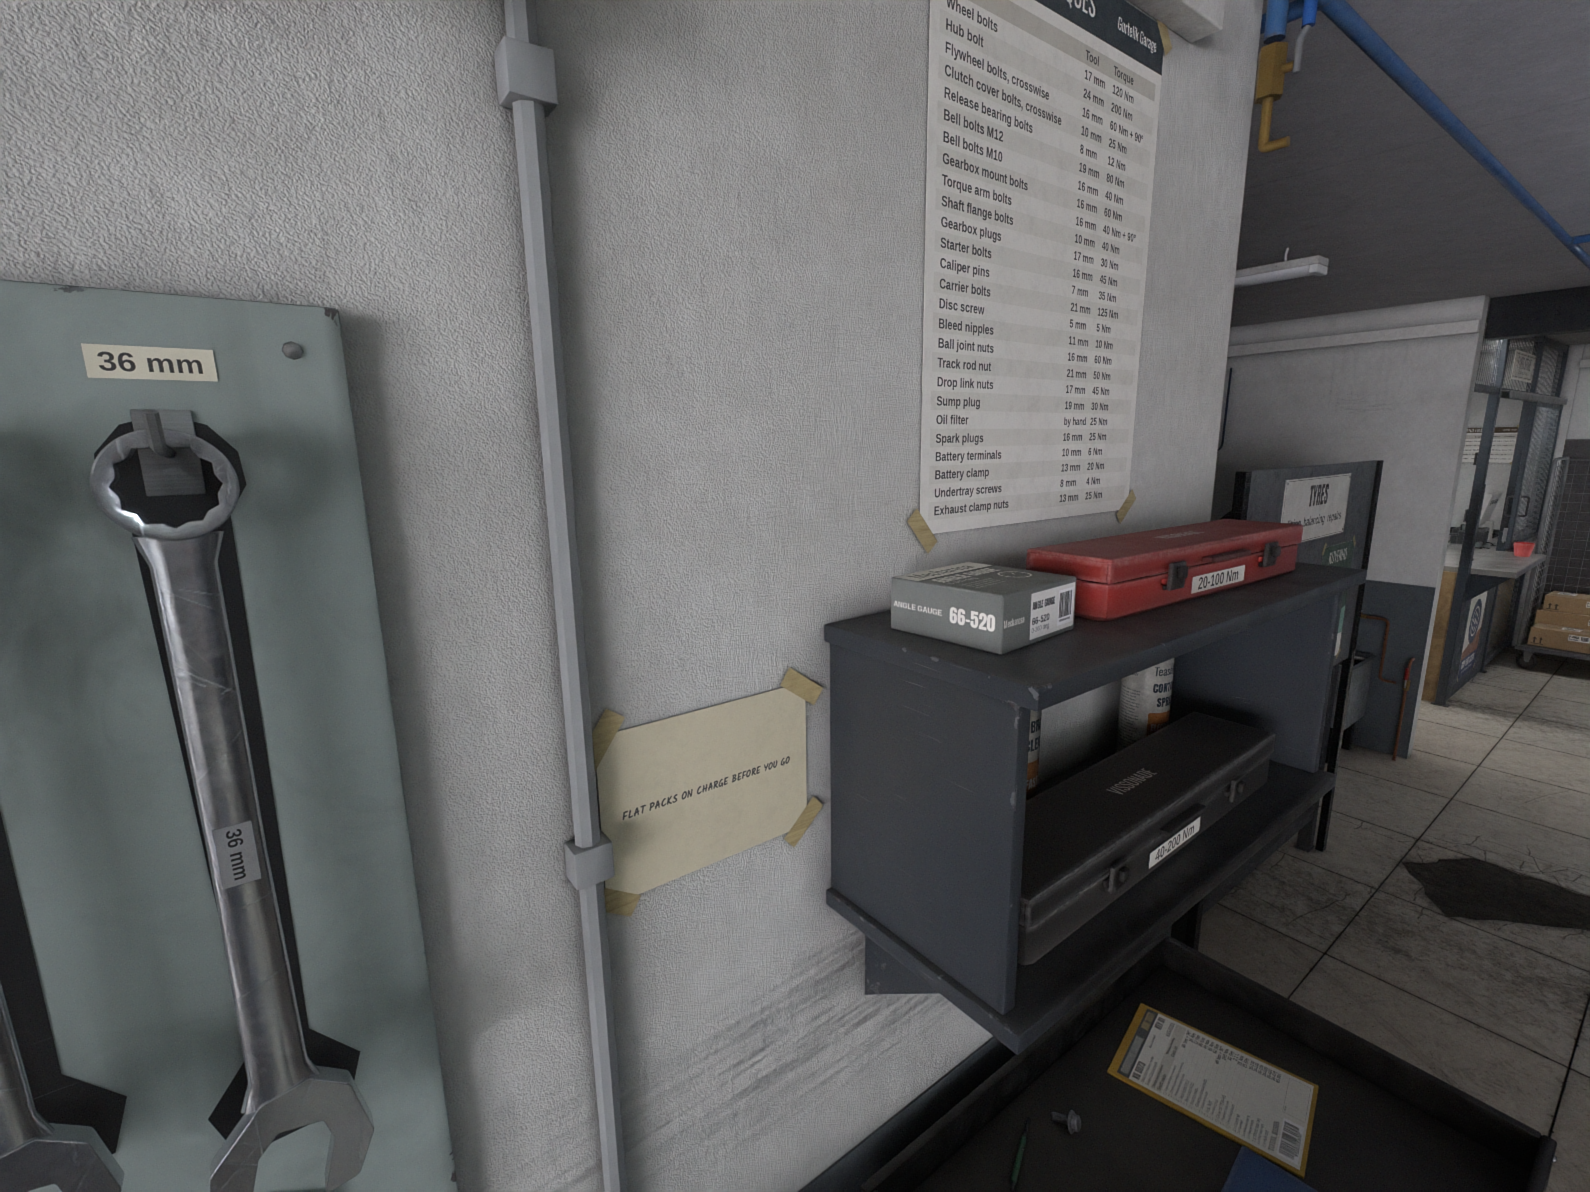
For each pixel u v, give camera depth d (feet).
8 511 1.111
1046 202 2.586
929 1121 3.028
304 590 1.360
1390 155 5.762
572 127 1.580
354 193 1.362
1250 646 3.360
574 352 1.657
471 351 1.525
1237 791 2.811
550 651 1.730
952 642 2.006
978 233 2.397
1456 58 4.287
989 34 2.290
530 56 1.435
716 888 2.151
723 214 1.832
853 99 2.020
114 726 1.225
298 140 1.300
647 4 1.638
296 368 1.302
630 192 1.679
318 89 1.306
